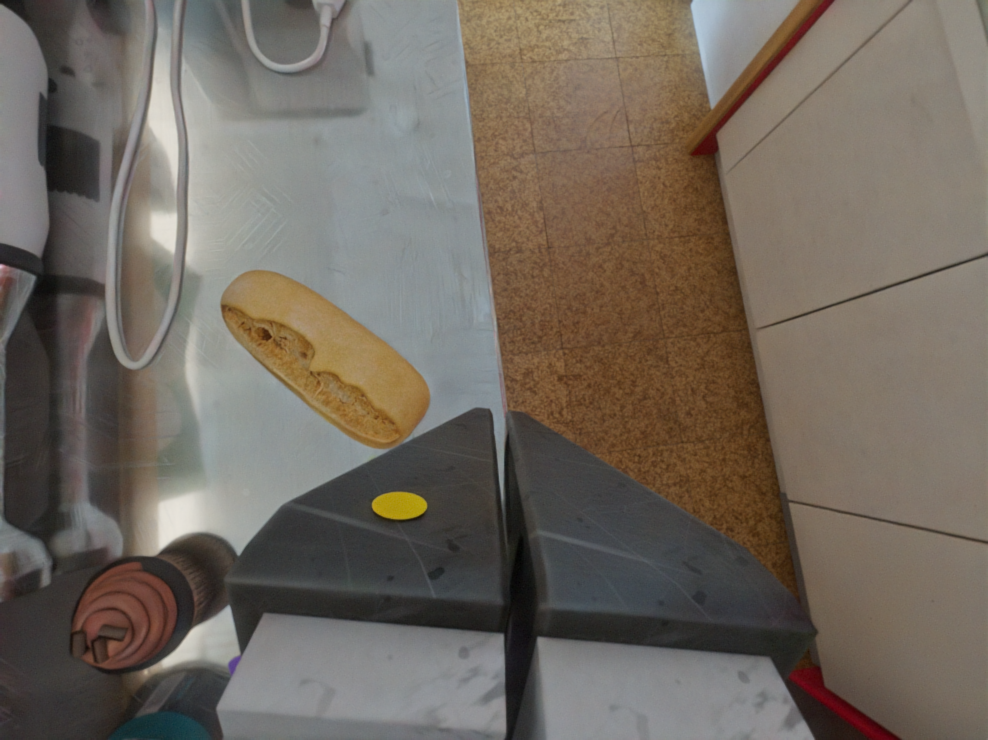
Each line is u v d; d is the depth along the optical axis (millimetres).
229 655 291
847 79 865
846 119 875
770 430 1263
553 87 1370
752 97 1114
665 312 1298
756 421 1272
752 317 1199
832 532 1014
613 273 1302
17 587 252
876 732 942
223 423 310
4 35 287
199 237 326
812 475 1054
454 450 73
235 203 331
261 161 337
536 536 51
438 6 365
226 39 348
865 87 832
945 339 744
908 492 833
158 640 248
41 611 287
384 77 353
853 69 851
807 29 941
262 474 307
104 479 300
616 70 1393
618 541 51
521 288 1277
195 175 332
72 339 311
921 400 793
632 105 1380
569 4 1413
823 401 1000
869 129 833
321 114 346
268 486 307
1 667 281
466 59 1362
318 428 314
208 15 350
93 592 245
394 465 65
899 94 775
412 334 328
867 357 885
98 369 309
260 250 328
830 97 904
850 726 983
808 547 1090
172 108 338
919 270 773
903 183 784
